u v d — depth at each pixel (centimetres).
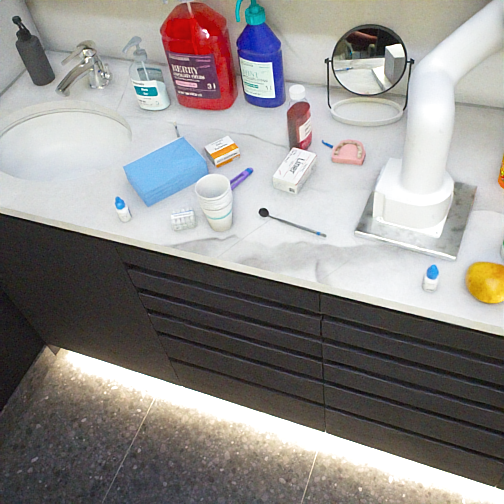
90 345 196.9
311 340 137.1
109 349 193.0
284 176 128.0
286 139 141.1
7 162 161.8
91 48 154.6
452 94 101.6
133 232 127.4
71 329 191.4
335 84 151.0
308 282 114.5
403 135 137.3
